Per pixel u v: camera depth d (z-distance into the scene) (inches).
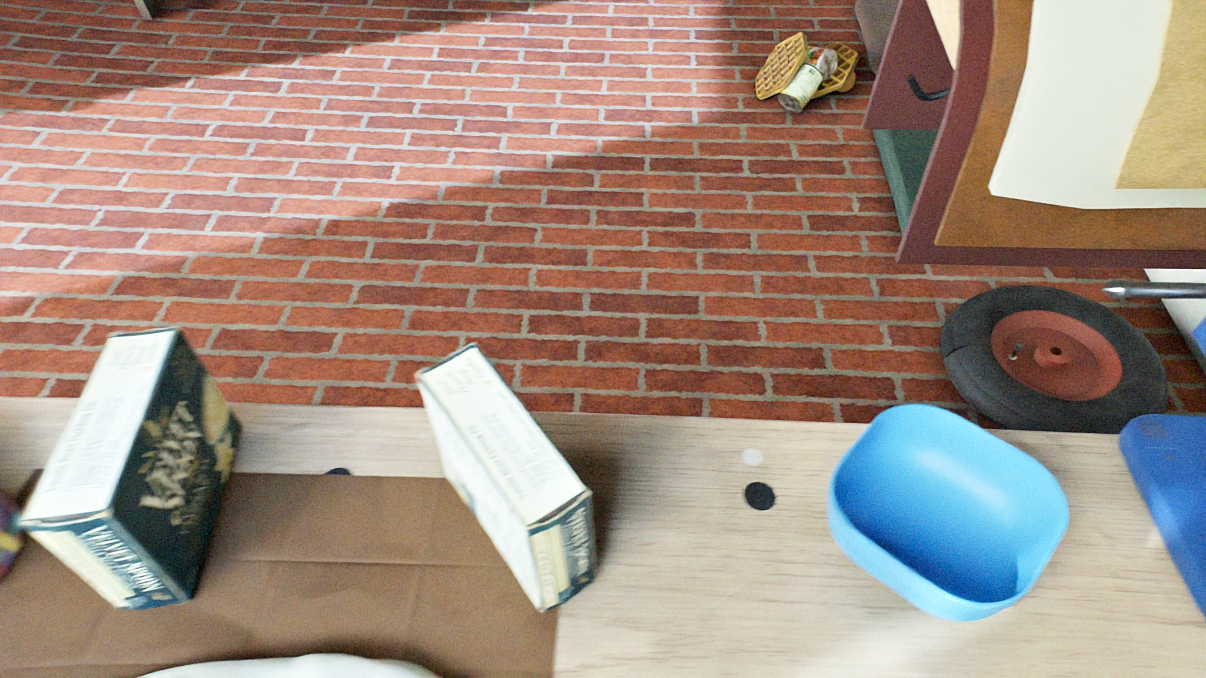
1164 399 60.15
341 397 63.38
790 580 17.14
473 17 101.28
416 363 65.60
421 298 70.32
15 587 17.13
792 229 76.26
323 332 67.74
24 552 17.61
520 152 83.89
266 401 63.14
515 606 16.72
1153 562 17.53
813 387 64.12
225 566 17.32
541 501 14.30
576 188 80.18
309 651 16.17
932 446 18.44
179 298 70.17
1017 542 17.28
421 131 86.05
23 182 79.74
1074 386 61.80
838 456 19.12
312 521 17.98
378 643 16.26
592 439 19.39
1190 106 30.70
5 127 85.14
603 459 19.03
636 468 18.87
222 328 67.98
